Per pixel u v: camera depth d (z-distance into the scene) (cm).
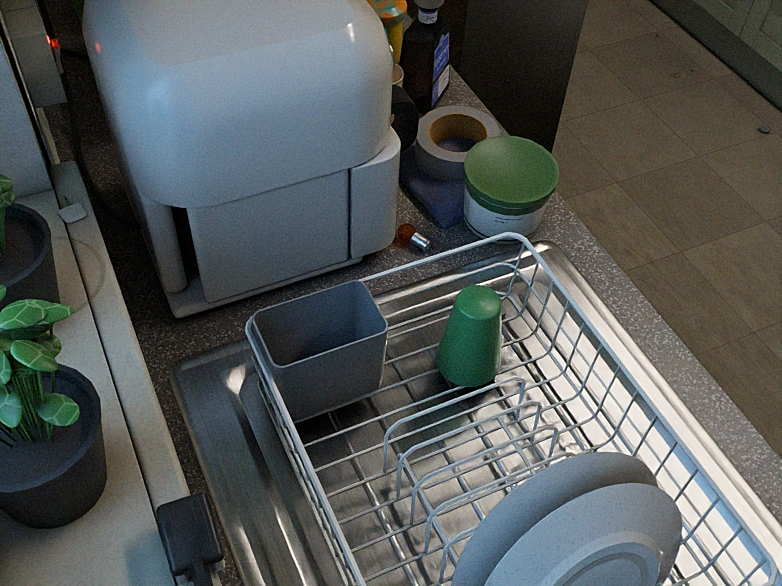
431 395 91.8
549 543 61.3
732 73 288.9
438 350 91.0
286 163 84.6
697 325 216.8
